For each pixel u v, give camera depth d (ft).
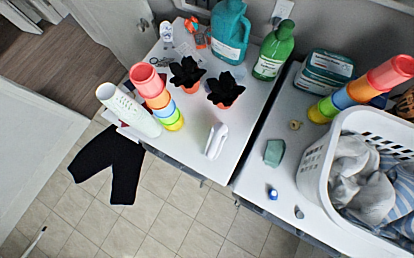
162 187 5.161
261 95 2.419
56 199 5.176
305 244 4.305
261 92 2.434
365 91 1.486
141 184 5.213
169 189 5.135
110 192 5.177
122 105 1.388
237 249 4.583
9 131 3.846
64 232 4.880
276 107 2.354
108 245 4.735
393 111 1.648
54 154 5.190
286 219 1.931
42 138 4.657
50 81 6.564
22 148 4.283
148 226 4.847
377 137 2.167
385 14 1.623
